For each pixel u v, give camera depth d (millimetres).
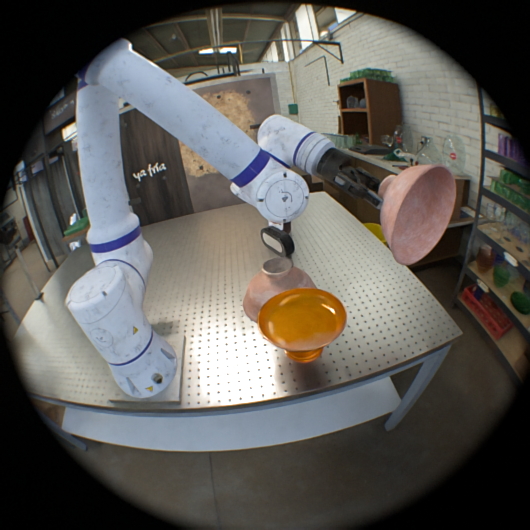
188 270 999
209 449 847
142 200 1680
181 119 343
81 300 379
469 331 1376
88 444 924
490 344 1138
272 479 872
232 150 396
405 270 827
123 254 541
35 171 2262
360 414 920
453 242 1908
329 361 577
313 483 828
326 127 4692
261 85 1389
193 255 1099
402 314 661
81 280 444
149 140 1455
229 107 1447
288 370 572
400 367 549
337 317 577
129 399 492
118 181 489
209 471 915
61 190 2529
